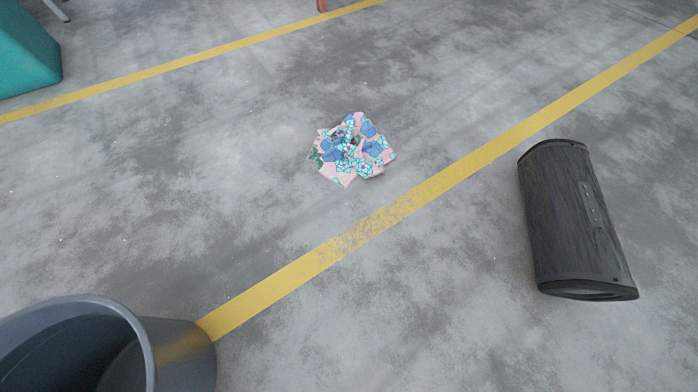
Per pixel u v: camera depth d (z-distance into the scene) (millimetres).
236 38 1042
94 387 450
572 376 473
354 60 971
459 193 673
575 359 486
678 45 1039
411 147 752
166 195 663
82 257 579
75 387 422
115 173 698
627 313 528
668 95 880
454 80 913
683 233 619
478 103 852
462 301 537
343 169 704
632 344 500
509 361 484
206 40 1033
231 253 586
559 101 859
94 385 450
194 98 855
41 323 339
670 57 995
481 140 768
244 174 699
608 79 922
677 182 695
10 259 576
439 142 763
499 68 951
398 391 460
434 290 548
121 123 794
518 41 1045
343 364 480
